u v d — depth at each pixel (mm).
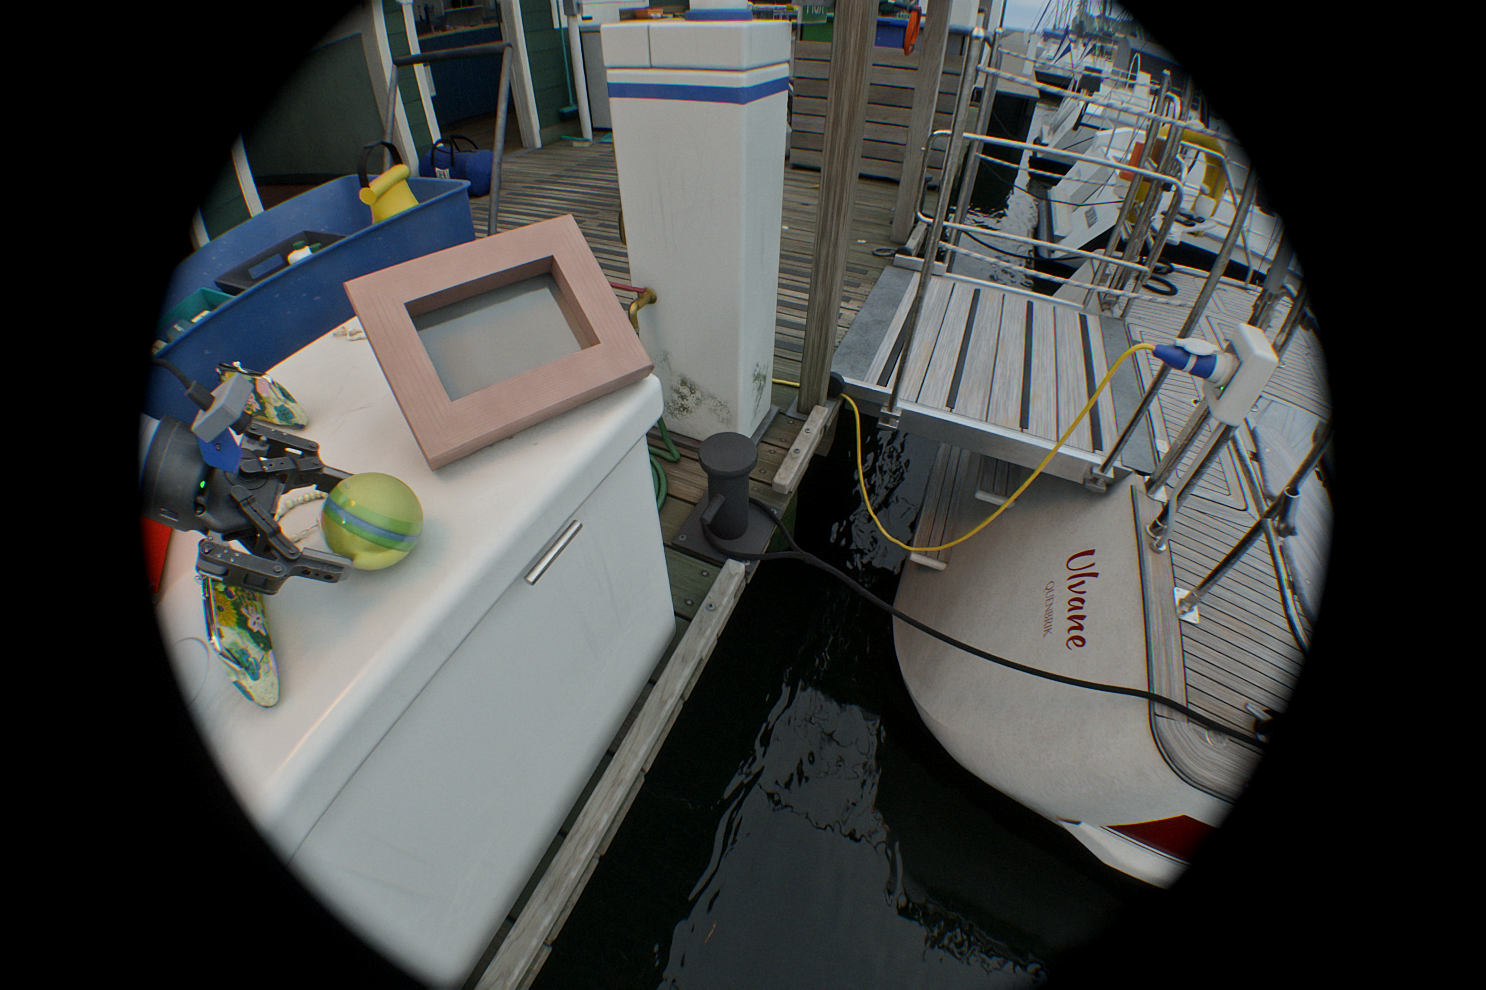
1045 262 4994
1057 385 1653
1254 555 1144
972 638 1602
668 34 785
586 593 646
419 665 390
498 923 661
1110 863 1034
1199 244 3557
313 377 626
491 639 496
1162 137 1862
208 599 309
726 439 1068
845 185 1068
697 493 1301
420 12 5406
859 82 929
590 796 755
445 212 1205
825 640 2142
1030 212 6139
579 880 727
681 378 1281
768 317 1247
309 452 403
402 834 437
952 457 2479
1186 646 985
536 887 662
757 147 910
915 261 2226
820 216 1134
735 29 743
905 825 1647
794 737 1866
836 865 1566
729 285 1054
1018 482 1915
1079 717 1056
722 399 1267
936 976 1320
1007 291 2131
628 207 1034
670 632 992
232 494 321
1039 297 2086
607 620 724
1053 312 2048
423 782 451
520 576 512
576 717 720
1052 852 1553
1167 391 1639
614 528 664
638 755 798
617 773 777
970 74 934
